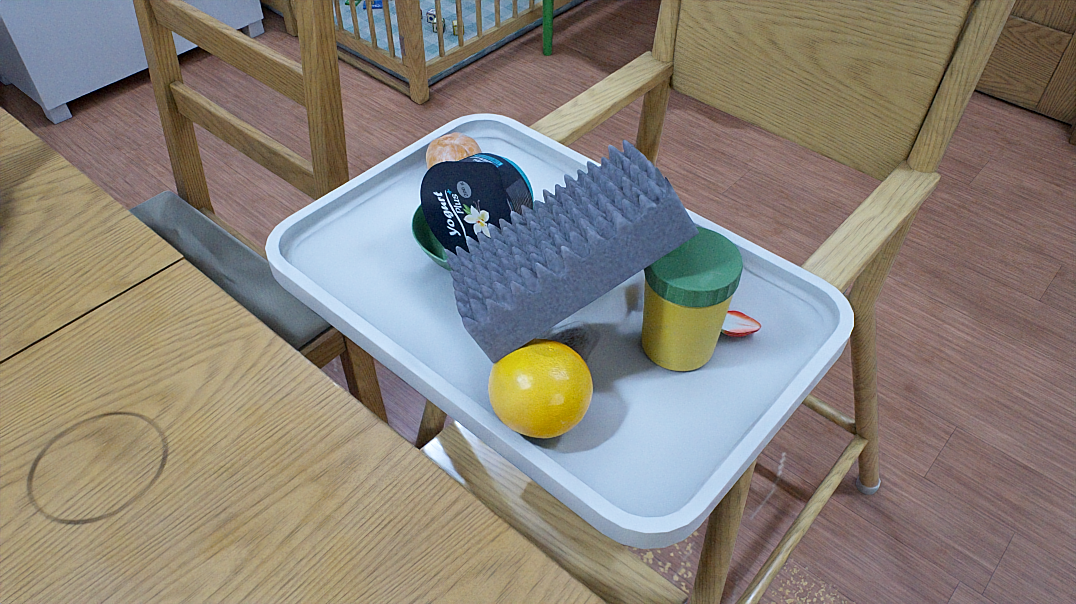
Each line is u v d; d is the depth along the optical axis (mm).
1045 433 1593
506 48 2582
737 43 986
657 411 667
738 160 2190
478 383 685
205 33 1084
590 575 1018
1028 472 1532
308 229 813
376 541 599
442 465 1125
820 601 1358
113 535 601
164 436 661
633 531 577
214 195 2070
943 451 1563
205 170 2140
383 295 754
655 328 668
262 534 602
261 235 1968
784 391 660
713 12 985
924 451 1562
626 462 633
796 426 1599
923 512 1473
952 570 1398
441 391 656
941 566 1402
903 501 1488
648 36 2642
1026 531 1449
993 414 1623
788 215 2036
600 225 594
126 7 2259
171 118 1255
